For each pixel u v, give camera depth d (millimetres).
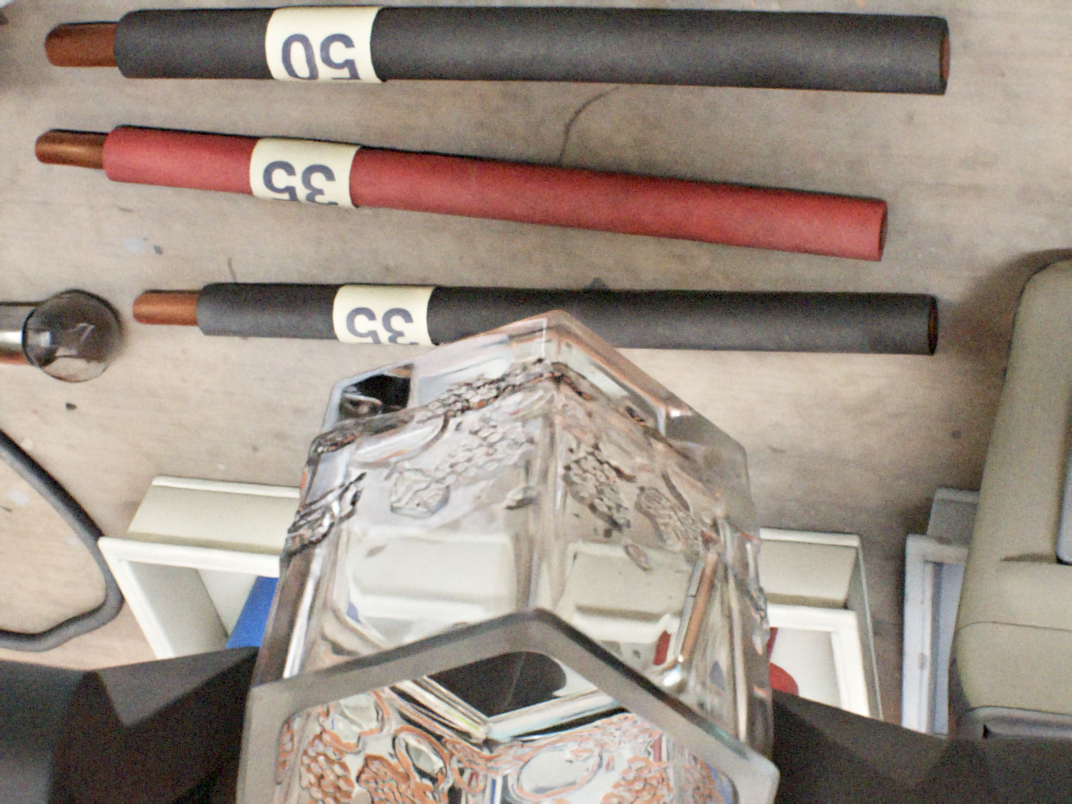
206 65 456
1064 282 426
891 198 449
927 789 164
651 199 455
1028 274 453
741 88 439
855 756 184
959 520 501
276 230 510
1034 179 434
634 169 464
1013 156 431
